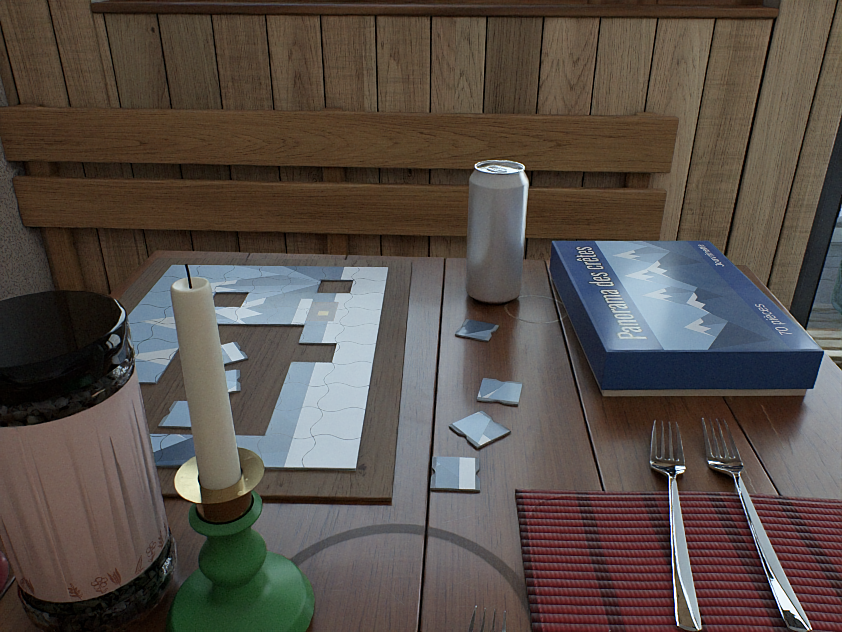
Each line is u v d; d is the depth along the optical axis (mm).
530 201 1329
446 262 943
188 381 353
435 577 466
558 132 1269
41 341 349
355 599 450
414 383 677
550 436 603
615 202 1321
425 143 1291
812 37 1222
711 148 1316
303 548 488
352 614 440
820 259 1511
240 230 1388
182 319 336
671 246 860
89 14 1271
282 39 1272
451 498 533
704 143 1313
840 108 1272
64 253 1454
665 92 1276
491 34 1249
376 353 719
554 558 476
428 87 1297
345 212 1359
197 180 1355
